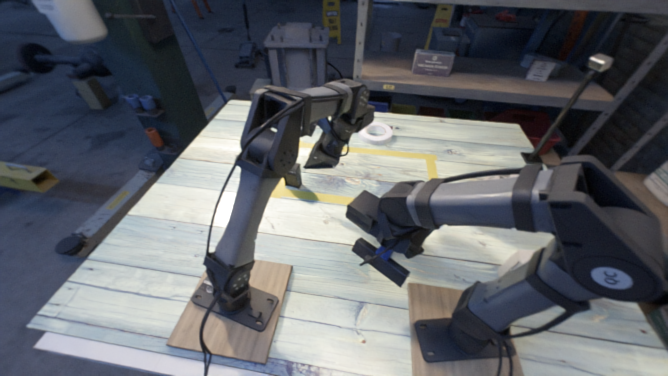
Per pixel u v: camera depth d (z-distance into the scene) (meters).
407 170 0.933
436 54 1.263
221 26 5.078
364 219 0.495
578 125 1.992
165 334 0.554
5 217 1.759
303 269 0.661
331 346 0.541
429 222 0.380
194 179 0.889
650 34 1.746
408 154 0.998
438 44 2.578
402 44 4.413
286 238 0.726
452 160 0.975
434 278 0.648
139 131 2.498
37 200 1.868
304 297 0.611
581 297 0.289
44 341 0.545
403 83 1.274
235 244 0.473
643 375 0.511
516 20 2.557
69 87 3.146
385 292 0.622
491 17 2.633
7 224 1.718
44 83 3.217
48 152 2.258
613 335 0.561
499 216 0.305
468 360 0.513
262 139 0.431
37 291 1.409
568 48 1.893
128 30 1.266
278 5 6.444
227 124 1.135
